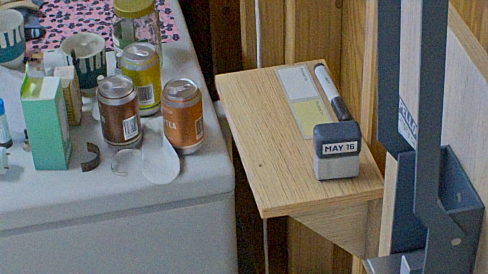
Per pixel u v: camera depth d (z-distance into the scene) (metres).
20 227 1.709
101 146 1.763
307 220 1.391
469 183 0.998
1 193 1.678
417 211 0.944
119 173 1.696
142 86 1.769
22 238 1.702
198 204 1.741
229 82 1.538
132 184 1.690
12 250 1.714
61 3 2.117
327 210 1.388
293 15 1.759
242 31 2.274
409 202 1.079
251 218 2.614
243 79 1.543
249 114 1.478
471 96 0.963
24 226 1.690
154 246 1.779
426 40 0.821
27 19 2.046
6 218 1.667
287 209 1.339
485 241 0.986
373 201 1.371
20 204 1.662
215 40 2.744
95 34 1.848
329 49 1.819
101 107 1.692
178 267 1.825
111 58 1.961
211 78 3.274
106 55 1.969
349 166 1.351
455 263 1.016
